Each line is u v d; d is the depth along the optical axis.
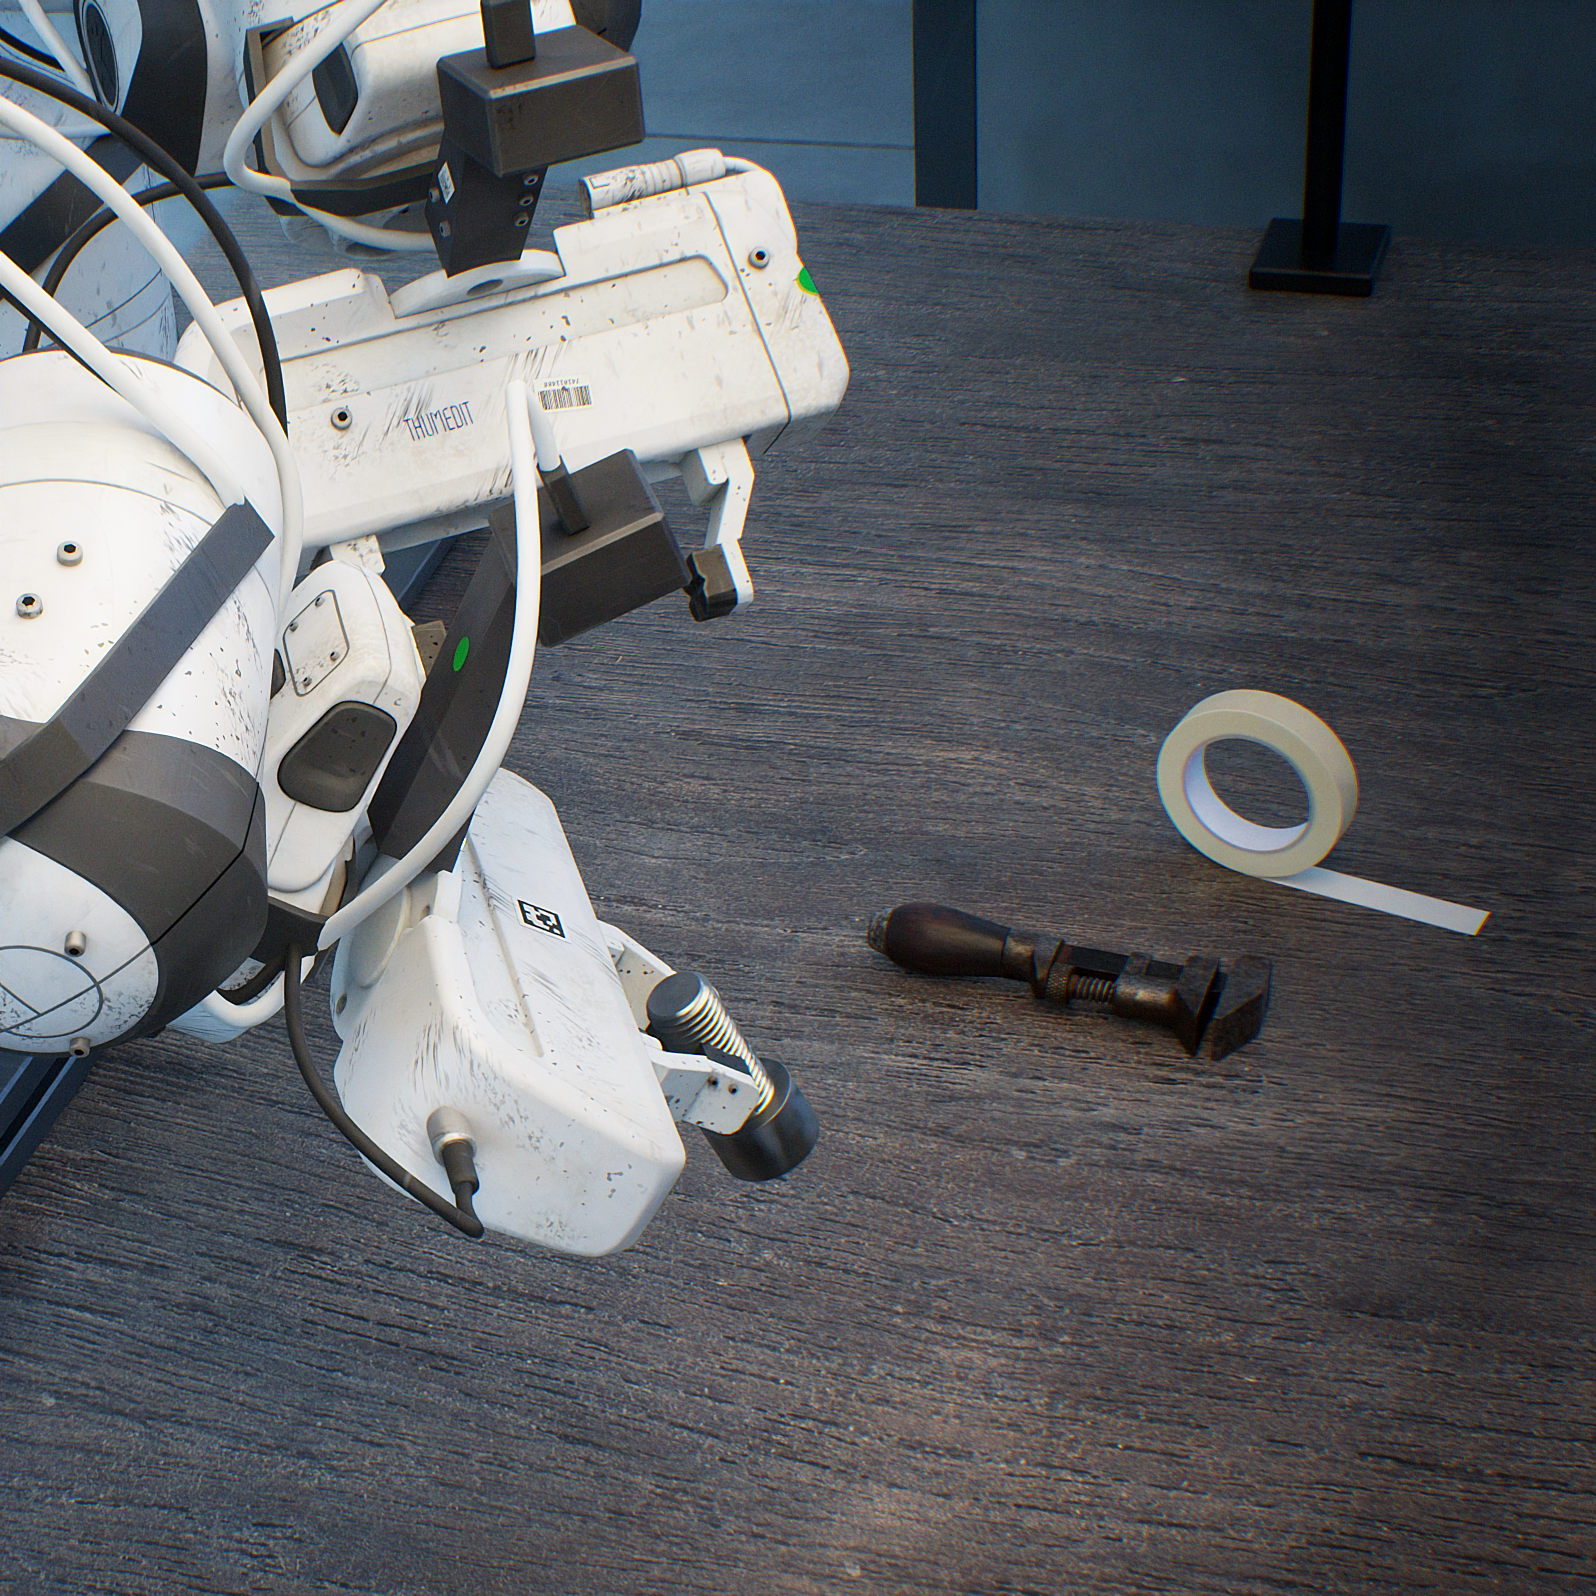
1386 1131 1.342
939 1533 1.208
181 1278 1.359
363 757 0.952
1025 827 1.523
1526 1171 1.315
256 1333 1.329
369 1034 0.981
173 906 0.824
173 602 0.847
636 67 0.954
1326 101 1.828
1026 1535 1.203
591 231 1.083
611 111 0.957
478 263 1.060
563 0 1.024
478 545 1.766
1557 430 1.727
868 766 1.573
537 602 0.897
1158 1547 1.191
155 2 1.133
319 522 1.055
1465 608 1.615
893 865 1.513
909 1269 1.313
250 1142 1.418
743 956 1.475
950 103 3.044
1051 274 1.919
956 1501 1.219
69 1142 1.432
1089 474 1.748
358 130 1.041
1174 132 2.985
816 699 1.620
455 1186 0.919
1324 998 1.408
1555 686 1.558
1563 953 1.412
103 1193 1.404
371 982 1.011
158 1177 1.408
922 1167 1.357
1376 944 1.431
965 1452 1.237
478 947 1.002
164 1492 1.269
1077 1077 1.388
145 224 0.894
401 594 1.647
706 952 1.481
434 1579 1.220
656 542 0.942
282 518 0.919
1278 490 1.715
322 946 0.955
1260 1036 1.394
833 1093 1.399
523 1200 0.948
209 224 0.909
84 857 0.813
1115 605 1.652
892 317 1.902
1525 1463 1.201
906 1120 1.380
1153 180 3.015
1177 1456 1.223
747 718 1.615
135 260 1.567
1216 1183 1.330
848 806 1.551
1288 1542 1.186
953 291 1.917
